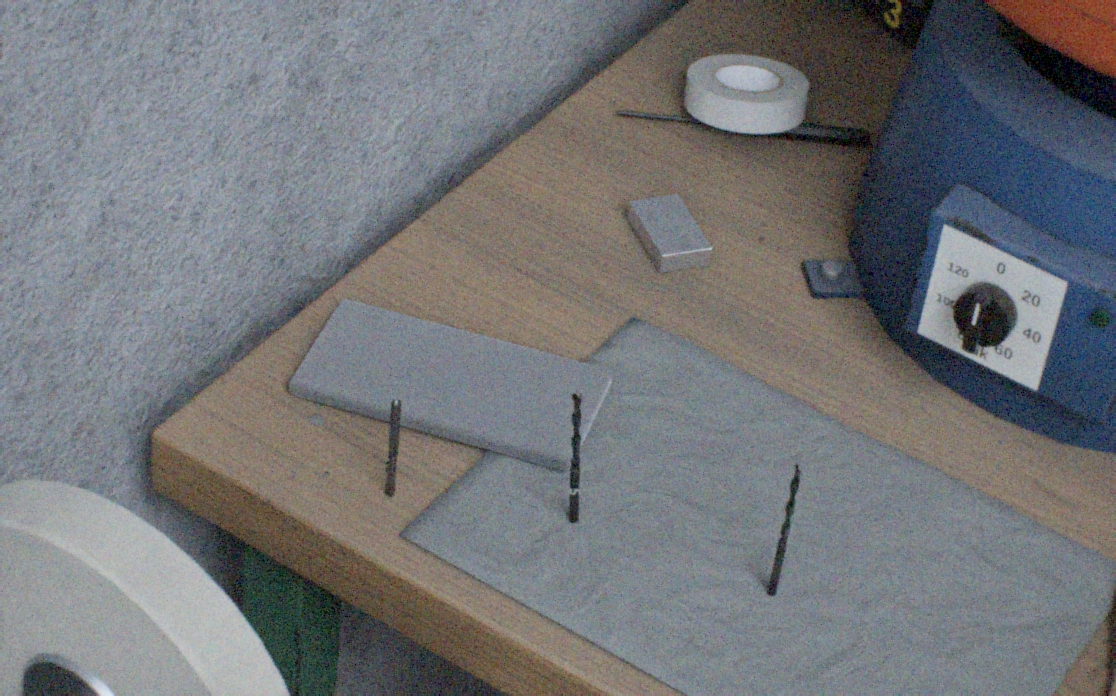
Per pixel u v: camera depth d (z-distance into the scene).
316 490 1.234
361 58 1.320
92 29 1.100
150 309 1.245
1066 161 1.252
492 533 1.222
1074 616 1.220
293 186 1.316
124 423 1.270
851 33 1.599
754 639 1.187
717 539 1.232
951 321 1.305
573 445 1.202
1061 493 1.291
